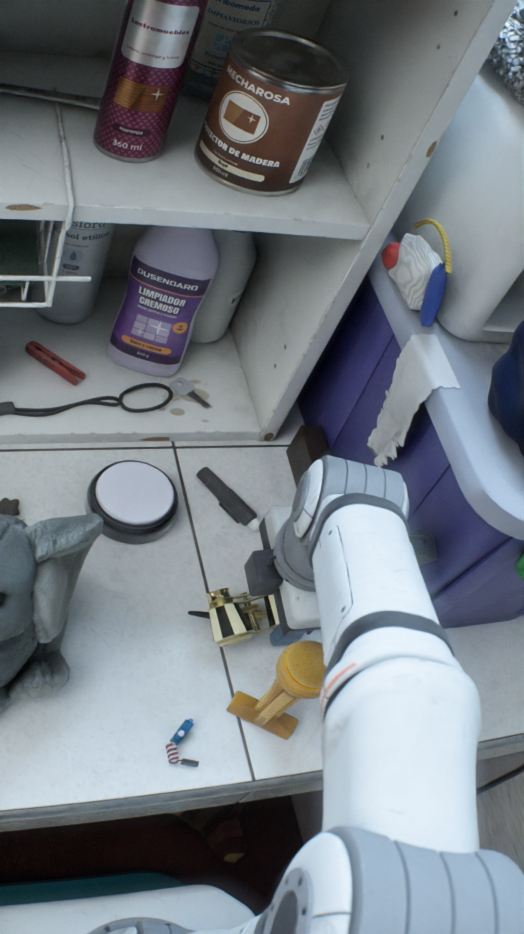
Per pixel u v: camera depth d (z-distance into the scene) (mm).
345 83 659
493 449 696
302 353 880
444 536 750
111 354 975
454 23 607
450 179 736
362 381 873
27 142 686
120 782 733
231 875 1583
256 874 1597
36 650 733
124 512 856
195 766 759
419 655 424
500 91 674
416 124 667
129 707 777
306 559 685
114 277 1064
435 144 671
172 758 750
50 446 917
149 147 695
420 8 647
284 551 705
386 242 812
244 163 695
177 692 798
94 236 891
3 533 611
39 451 909
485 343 772
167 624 836
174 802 746
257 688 823
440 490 749
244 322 1024
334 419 942
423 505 778
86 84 760
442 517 748
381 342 828
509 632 940
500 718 874
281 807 1692
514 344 679
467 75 616
